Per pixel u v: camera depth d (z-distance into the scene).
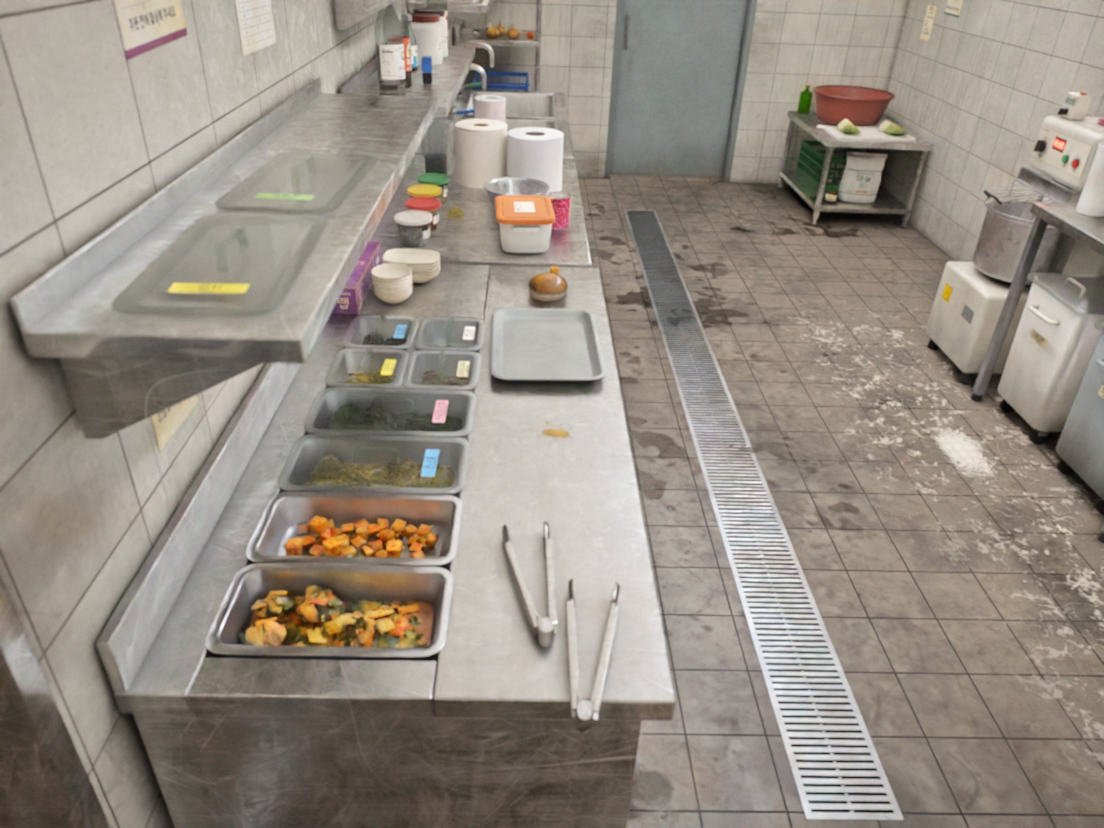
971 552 2.589
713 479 2.888
